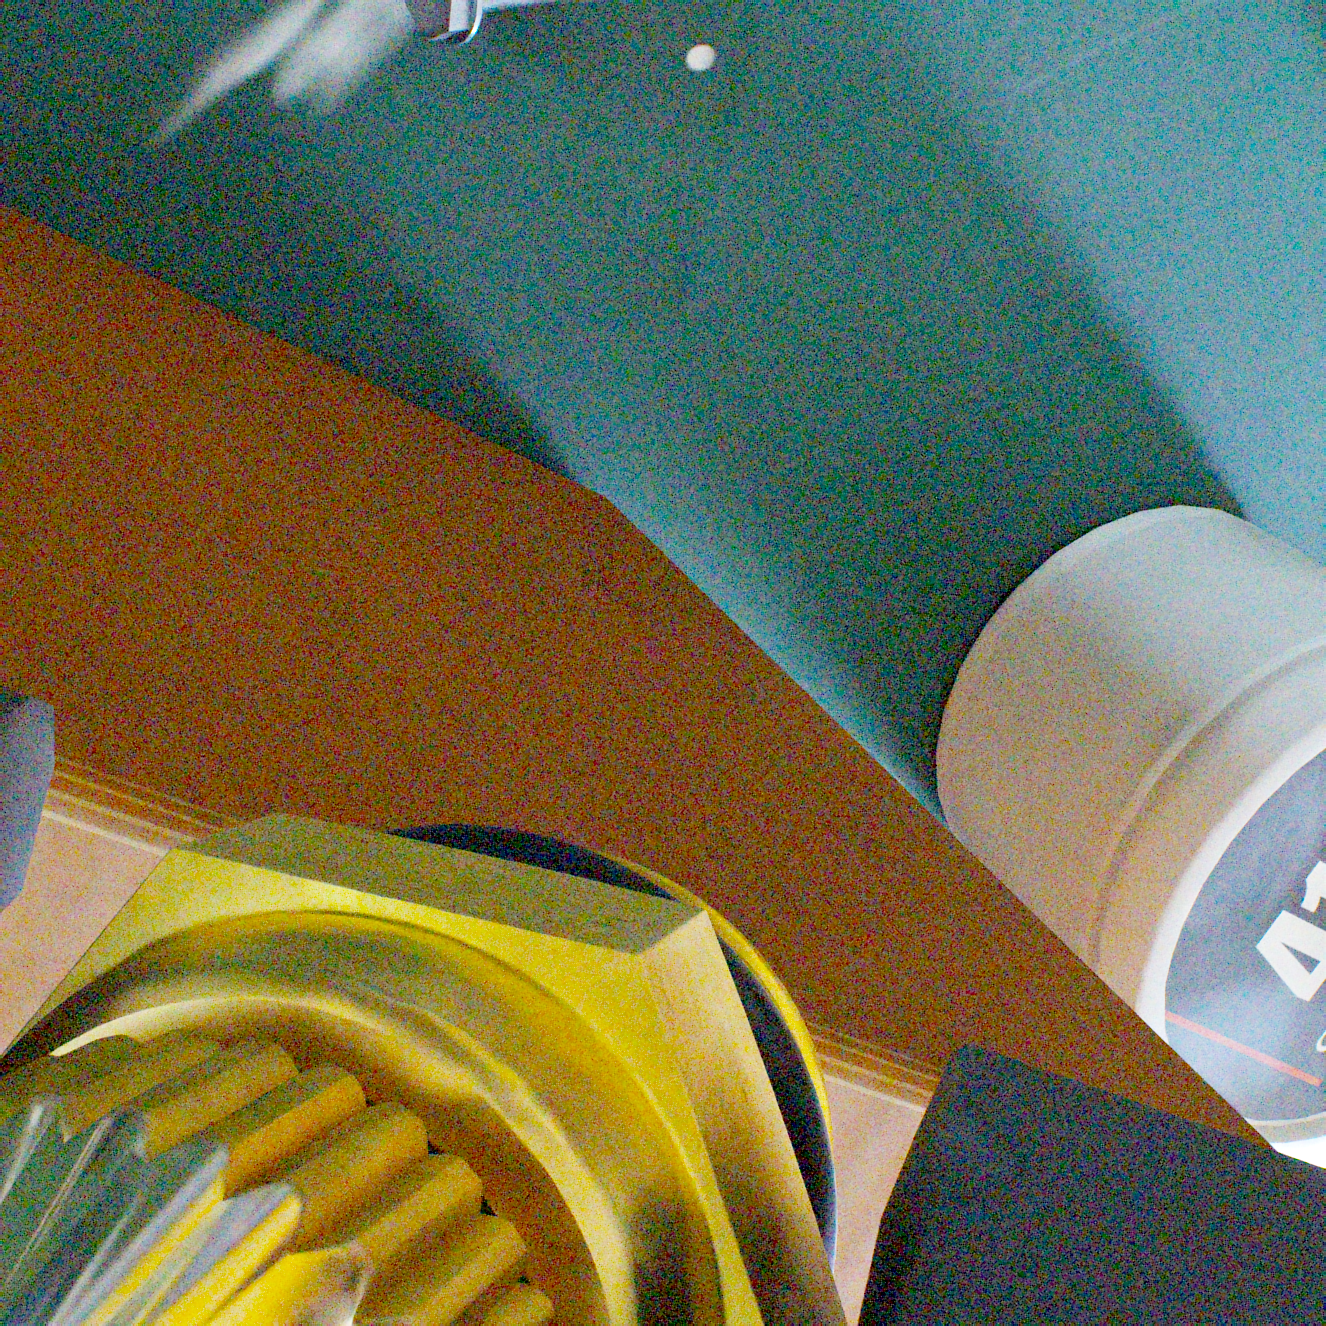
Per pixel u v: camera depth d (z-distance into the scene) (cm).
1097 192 42.6
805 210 40.4
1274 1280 6.0
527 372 39.6
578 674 30.6
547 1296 5.9
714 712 32.7
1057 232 42.6
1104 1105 6.5
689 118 38.8
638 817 27.0
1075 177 42.3
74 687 21.3
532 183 38.2
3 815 6.8
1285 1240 6.2
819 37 39.2
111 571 24.3
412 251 37.9
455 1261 5.4
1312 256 45.1
